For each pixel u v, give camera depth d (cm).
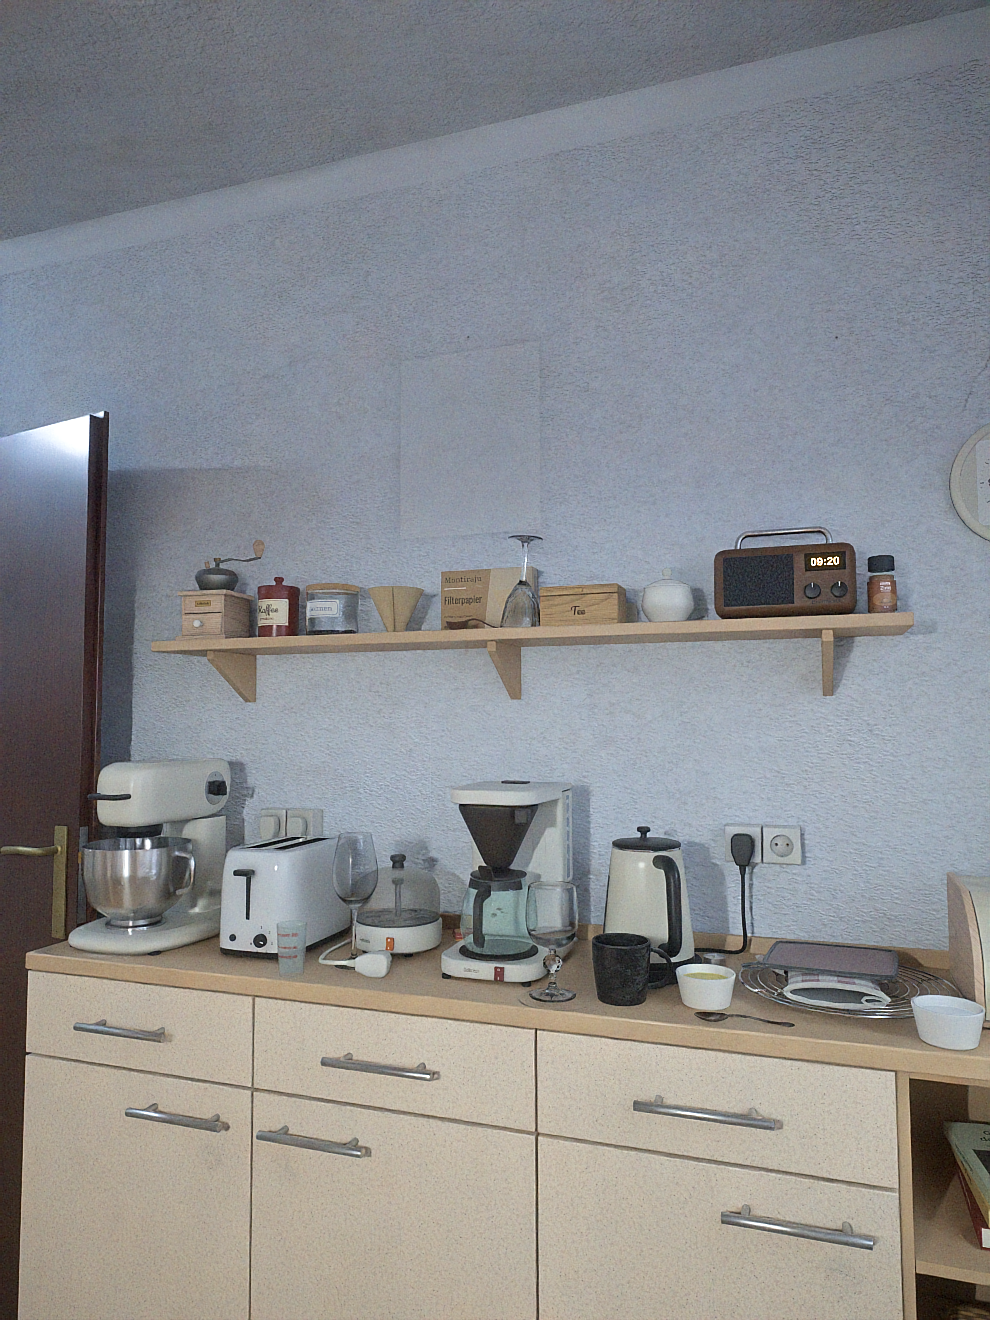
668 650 174.9
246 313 213.2
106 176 206.2
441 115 185.8
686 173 179.5
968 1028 115.4
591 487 182.2
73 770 195.0
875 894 160.0
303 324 207.7
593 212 185.6
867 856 160.8
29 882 200.4
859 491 165.0
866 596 163.5
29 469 209.0
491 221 193.2
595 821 177.7
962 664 157.6
